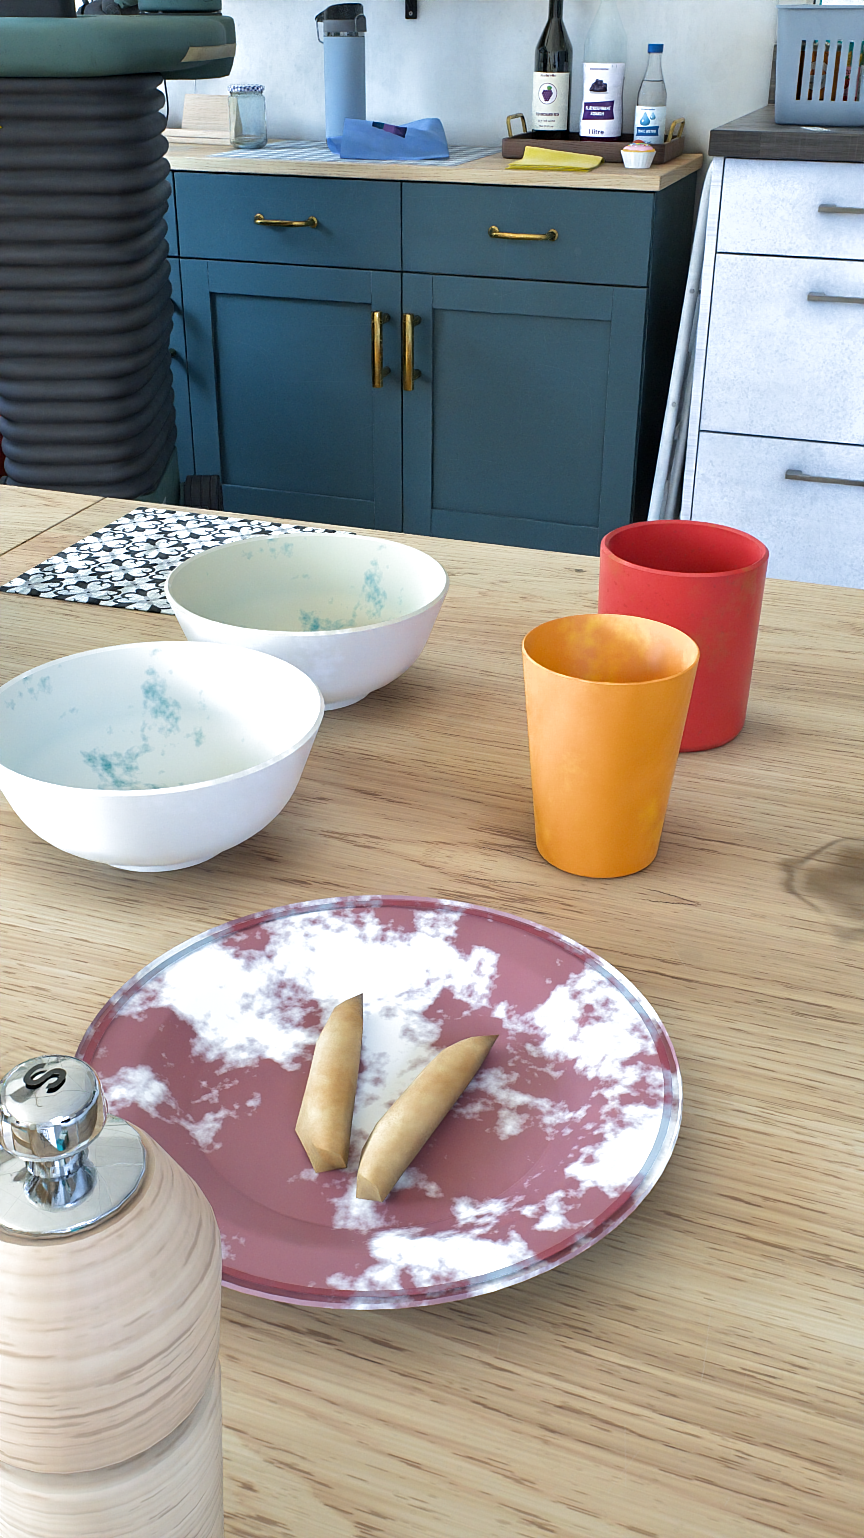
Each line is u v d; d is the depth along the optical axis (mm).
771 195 2251
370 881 623
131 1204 225
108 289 2248
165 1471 240
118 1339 220
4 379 2316
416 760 722
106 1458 231
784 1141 482
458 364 2741
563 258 2580
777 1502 366
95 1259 219
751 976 563
